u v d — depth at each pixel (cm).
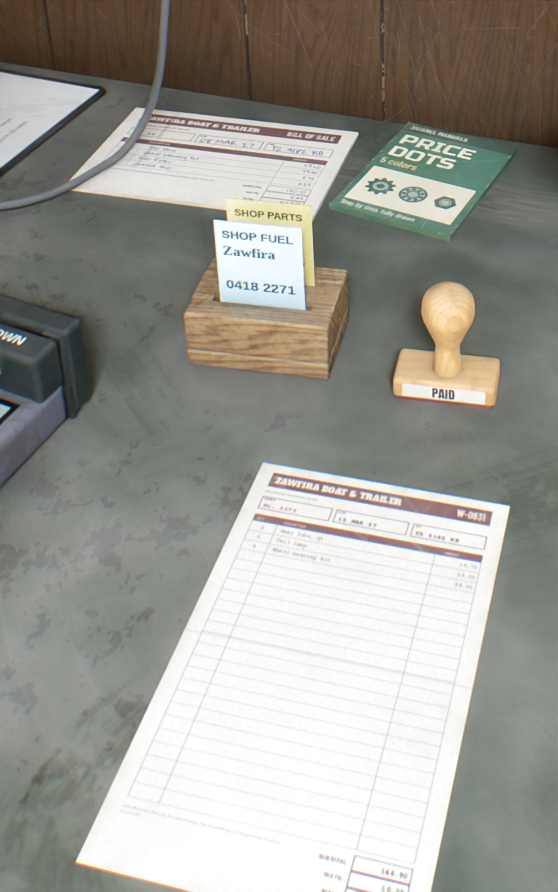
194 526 61.6
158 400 70.0
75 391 67.9
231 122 99.8
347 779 49.6
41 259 82.5
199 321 71.2
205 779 49.5
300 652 54.9
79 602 57.3
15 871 46.2
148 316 77.0
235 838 47.4
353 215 87.9
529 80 97.4
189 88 107.7
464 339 75.3
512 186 91.8
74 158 94.8
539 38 95.5
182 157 94.5
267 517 62.1
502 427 68.3
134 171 92.5
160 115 100.8
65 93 103.9
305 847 47.1
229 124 99.5
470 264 82.5
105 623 56.3
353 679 53.7
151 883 45.9
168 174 92.2
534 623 56.5
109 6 106.4
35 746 50.8
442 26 97.6
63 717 52.0
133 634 55.8
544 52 95.9
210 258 82.8
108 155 94.7
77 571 58.9
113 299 78.6
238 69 105.3
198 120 100.1
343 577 58.7
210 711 52.2
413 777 49.7
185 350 74.0
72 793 49.0
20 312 67.5
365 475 64.9
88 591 57.9
